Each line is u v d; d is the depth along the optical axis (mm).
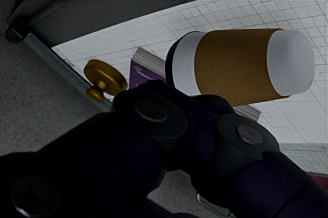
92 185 59
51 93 564
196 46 271
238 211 91
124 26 355
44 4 379
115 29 367
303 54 253
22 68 521
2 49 491
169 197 763
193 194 818
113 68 447
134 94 89
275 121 404
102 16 354
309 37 269
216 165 94
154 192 733
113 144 69
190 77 269
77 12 366
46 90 557
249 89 254
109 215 60
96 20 365
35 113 540
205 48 265
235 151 91
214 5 279
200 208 833
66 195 53
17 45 512
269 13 264
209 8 284
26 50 526
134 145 73
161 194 747
